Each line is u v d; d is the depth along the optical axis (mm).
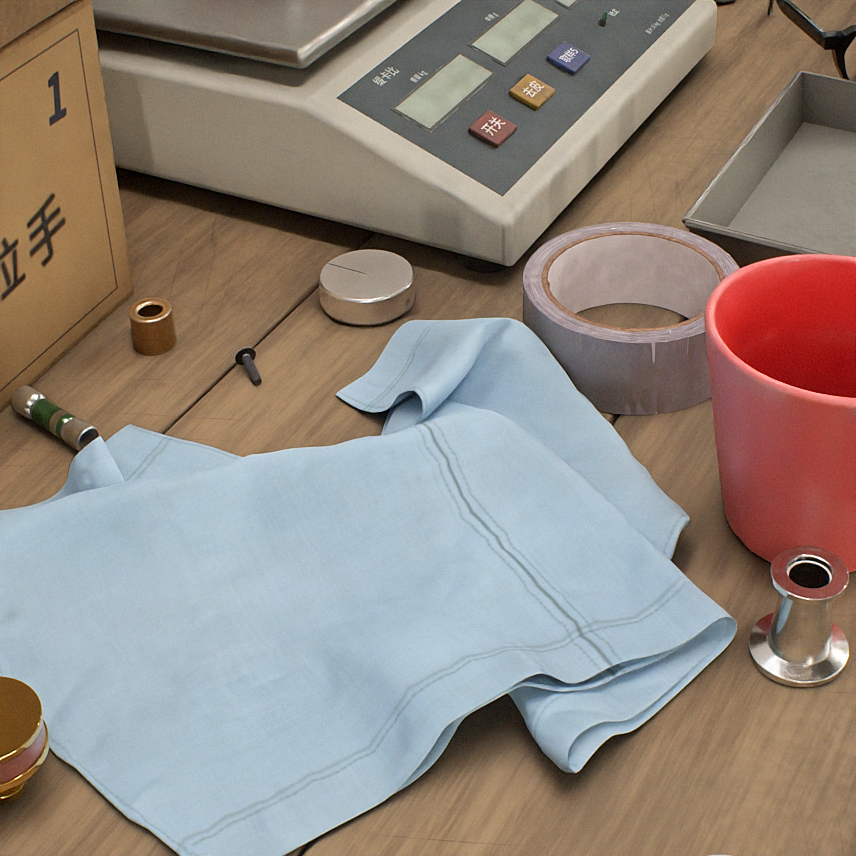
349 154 841
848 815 558
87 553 650
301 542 666
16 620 641
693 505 696
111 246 821
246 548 664
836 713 597
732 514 669
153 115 897
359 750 590
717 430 653
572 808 568
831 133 963
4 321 756
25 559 646
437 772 584
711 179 925
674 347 728
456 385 721
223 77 865
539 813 567
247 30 859
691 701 606
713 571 663
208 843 558
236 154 882
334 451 666
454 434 687
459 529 671
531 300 756
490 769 584
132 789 578
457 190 822
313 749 591
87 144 781
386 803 573
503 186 831
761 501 641
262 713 606
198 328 822
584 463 702
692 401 751
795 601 591
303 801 571
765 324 678
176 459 730
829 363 689
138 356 805
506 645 609
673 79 988
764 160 921
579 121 892
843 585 593
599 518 661
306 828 562
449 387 716
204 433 752
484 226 822
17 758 555
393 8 931
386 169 834
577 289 811
